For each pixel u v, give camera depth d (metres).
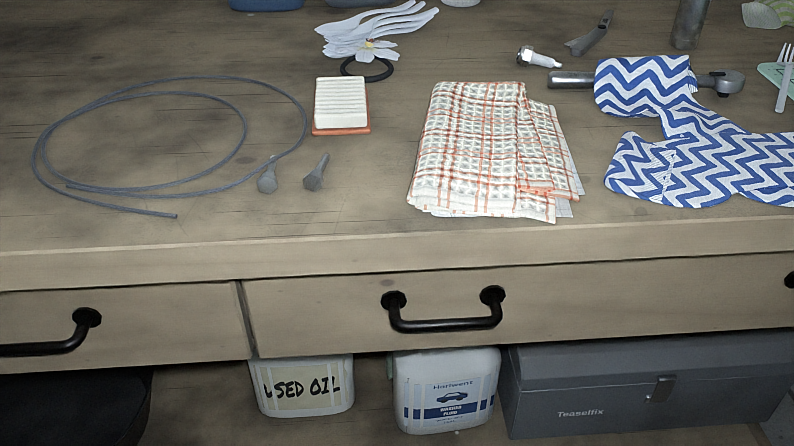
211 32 0.773
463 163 0.500
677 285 0.605
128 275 0.473
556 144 0.555
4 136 0.576
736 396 1.054
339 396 1.088
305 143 0.570
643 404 1.046
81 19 0.803
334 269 0.487
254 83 0.664
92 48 0.732
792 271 0.606
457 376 0.993
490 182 0.486
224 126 0.593
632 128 0.596
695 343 1.009
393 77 0.678
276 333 0.602
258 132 0.585
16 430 1.088
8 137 0.575
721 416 1.091
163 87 0.656
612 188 0.515
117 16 0.812
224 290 0.559
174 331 0.588
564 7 0.850
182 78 0.668
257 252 0.469
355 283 0.567
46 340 0.582
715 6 0.857
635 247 0.499
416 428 1.074
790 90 0.654
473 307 0.601
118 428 1.093
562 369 0.981
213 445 1.074
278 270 0.483
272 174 0.510
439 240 0.476
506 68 0.698
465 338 0.630
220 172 0.533
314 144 0.569
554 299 0.604
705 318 0.642
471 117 0.559
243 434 1.091
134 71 0.685
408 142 0.573
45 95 0.640
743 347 1.007
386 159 0.550
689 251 0.507
